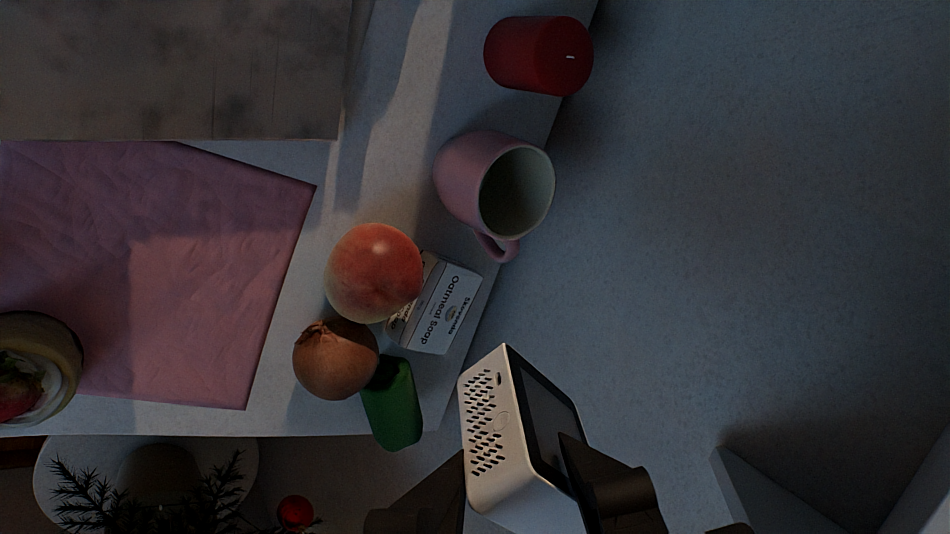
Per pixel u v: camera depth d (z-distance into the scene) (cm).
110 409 34.7
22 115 24.2
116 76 26.4
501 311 55.4
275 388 43.3
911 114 26.6
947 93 25.2
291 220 38.7
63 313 30.4
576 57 39.4
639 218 43.3
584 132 49.7
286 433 45.7
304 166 37.7
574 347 46.8
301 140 35.4
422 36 39.0
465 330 54.1
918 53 26.5
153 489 59.4
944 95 25.3
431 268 44.6
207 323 37.5
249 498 110.6
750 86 36.1
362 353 39.3
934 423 23.7
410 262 38.5
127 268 32.3
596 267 46.2
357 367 38.8
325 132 36.1
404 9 37.3
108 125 27.1
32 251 28.0
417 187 44.3
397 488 66.3
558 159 52.0
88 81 25.6
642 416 39.9
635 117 45.0
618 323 43.4
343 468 79.8
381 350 48.7
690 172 39.8
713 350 36.1
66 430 33.1
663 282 40.5
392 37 37.7
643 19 45.4
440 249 48.3
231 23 29.2
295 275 40.7
